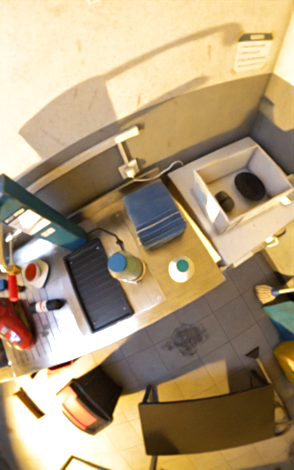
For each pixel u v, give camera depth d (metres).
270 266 1.458
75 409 0.819
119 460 0.968
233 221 0.600
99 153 0.596
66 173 0.591
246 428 0.774
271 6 0.287
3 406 1.185
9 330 0.596
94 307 0.696
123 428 1.106
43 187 0.582
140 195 0.747
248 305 1.382
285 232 1.079
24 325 0.669
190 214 0.883
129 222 0.818
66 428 1.113
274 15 0.318
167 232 0.682
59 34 0.233
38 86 0.308
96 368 1.259
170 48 0.367
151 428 0.854
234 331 1.326
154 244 0.701
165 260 0.743
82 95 0.388
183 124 0.665
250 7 0.290
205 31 0.345
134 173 0.745
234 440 0.750
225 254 0.731
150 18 0.276
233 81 0.552
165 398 1.191
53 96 0.349
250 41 0.404
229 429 0.791
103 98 0.426
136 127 0.558
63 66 0.299
